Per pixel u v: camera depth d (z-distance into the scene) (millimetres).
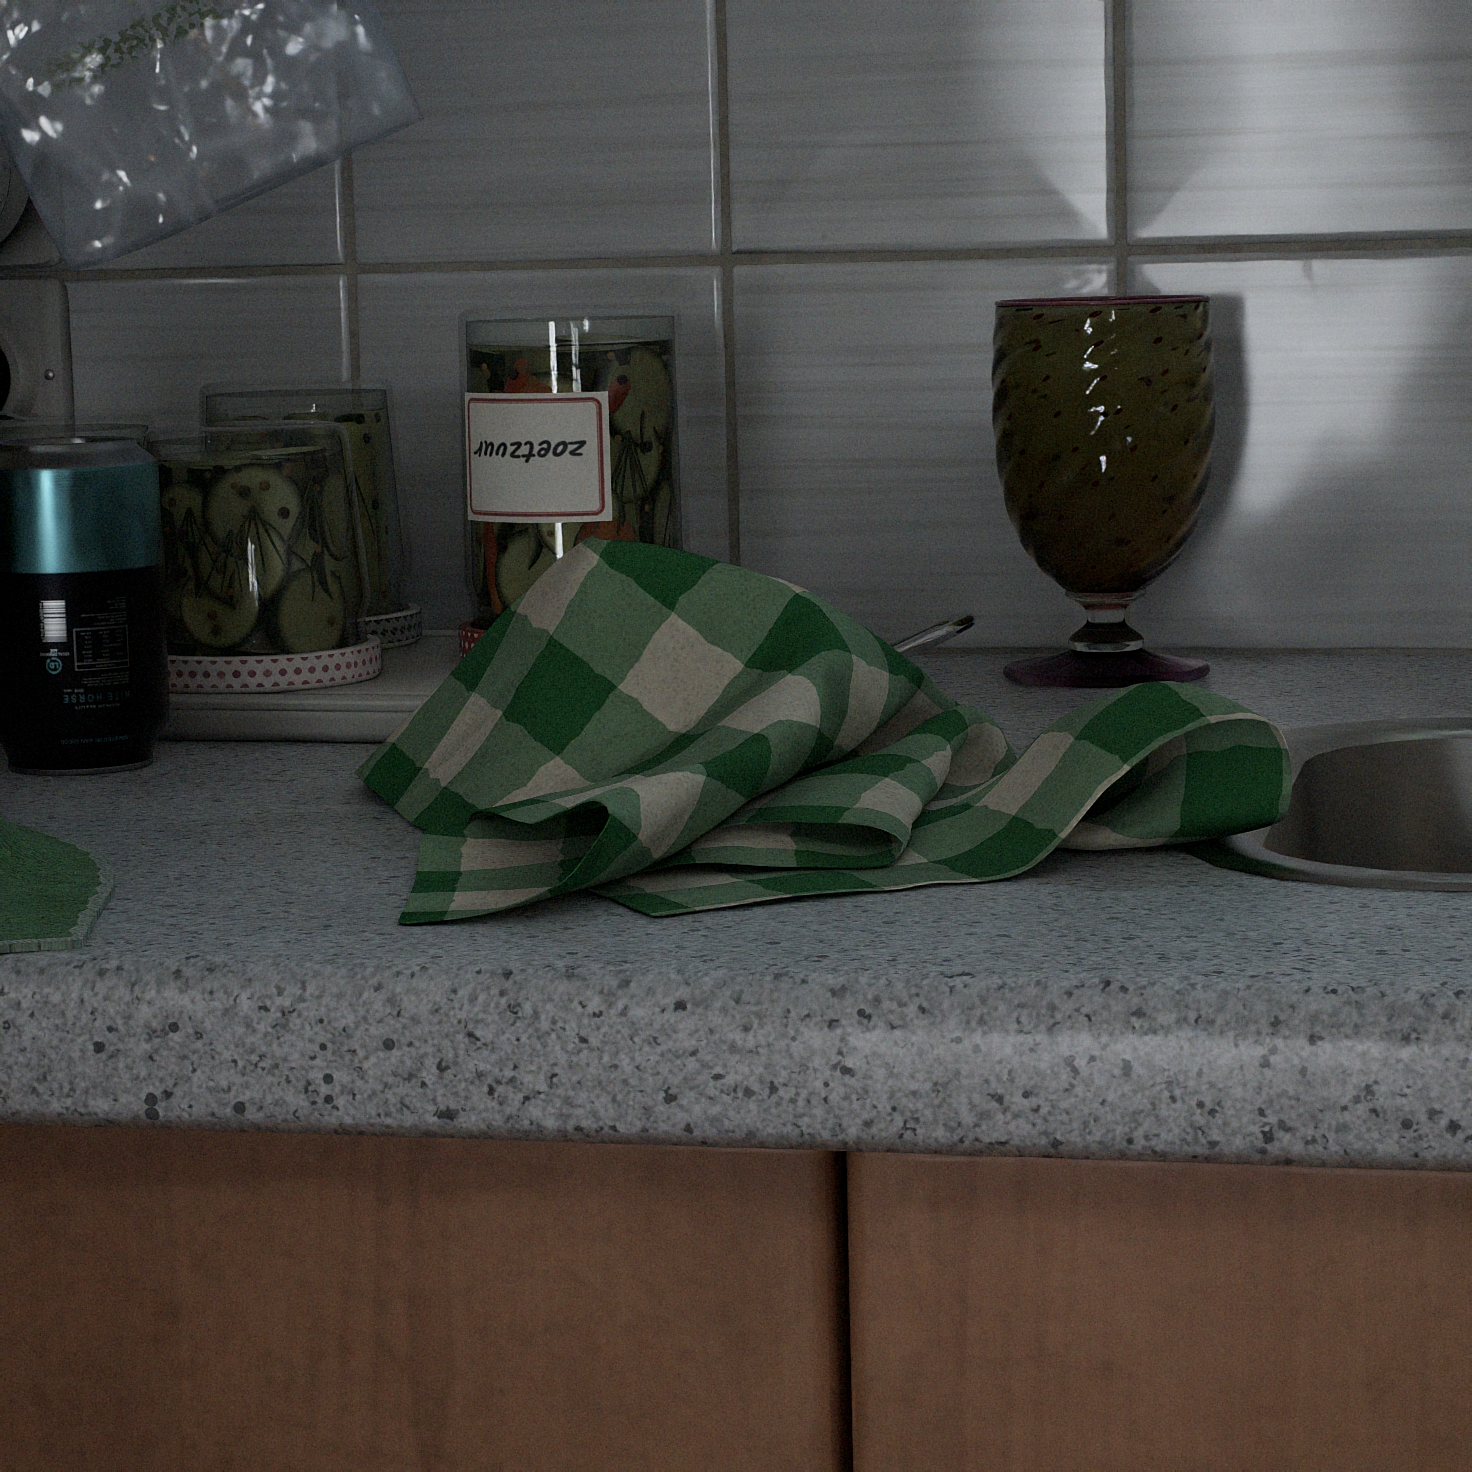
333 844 1013
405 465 1464
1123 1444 850
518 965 841
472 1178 877
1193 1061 798
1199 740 958
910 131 1399
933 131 1397
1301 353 1378
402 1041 839
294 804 1086
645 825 909
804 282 1417
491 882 939
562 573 1045
